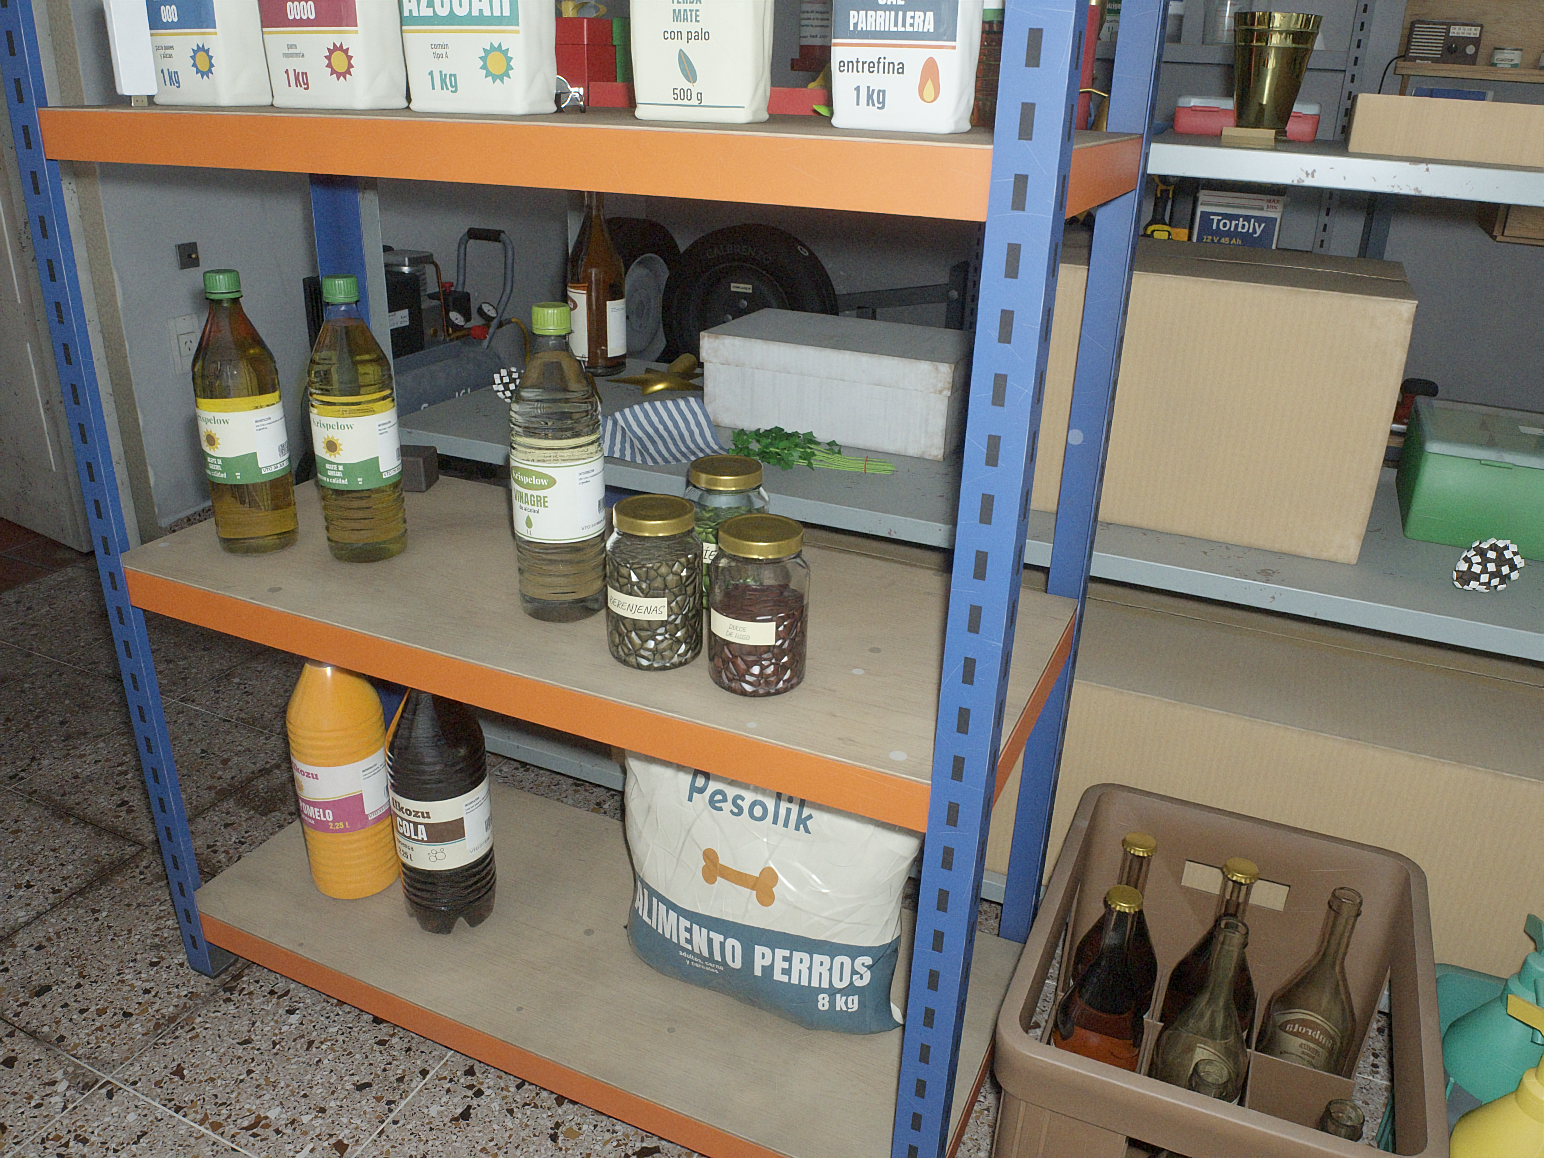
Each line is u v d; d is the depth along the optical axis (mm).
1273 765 1156
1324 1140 774
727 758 887
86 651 2060
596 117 864
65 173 2138
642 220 3564
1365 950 1112
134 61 962
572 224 1765
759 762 876
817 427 1438
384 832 1317
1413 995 918
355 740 1247
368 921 1289
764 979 1131
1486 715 1165
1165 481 1170
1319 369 1073
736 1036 1153
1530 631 997
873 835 1056
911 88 761
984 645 760
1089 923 1231
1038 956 940
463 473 3026
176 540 1187
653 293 3727
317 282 2499
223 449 1102
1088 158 726
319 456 1107
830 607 1086
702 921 1134
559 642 1003
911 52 752
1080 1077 831
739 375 1457
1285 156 947
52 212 984
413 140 807
